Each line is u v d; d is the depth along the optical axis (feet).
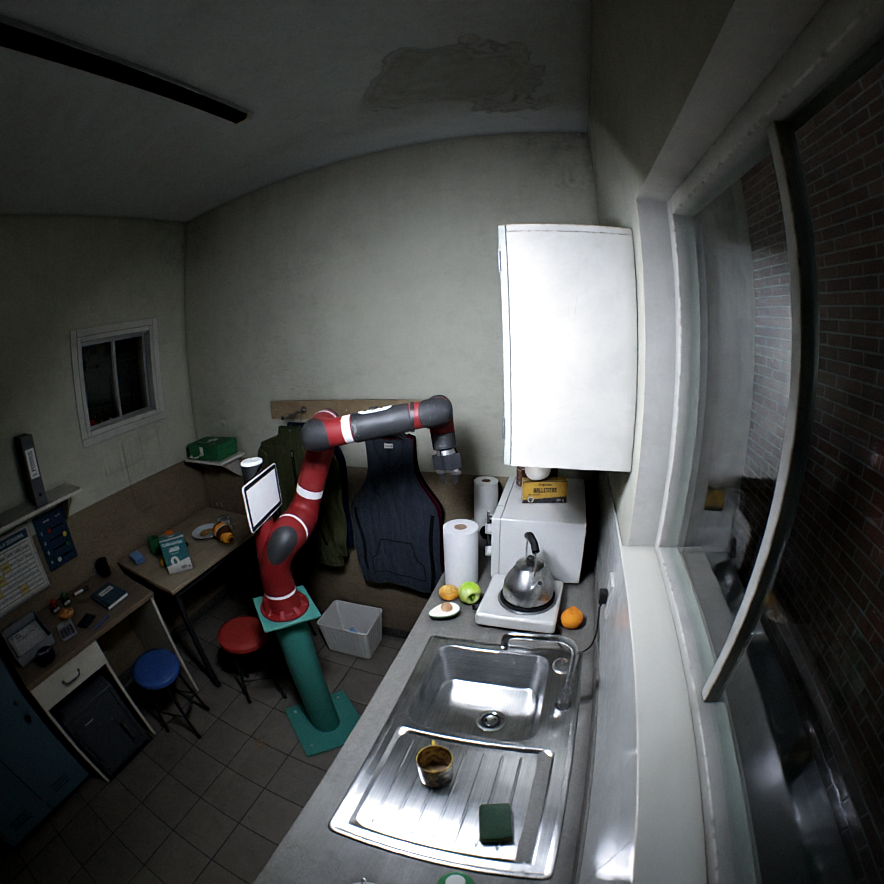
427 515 6.580
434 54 2.723
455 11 1.983
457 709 3.571
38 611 3.833
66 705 3.170
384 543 6.981
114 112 2.111
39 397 4.124
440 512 6.598
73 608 4.223
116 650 5.451
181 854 2.517
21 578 3.586
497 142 4.902
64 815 2.144
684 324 2.296
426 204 5.514
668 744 1.231
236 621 6.134
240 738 5.011
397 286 6.029
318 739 5.272
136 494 6.514
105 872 1.692
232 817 3.436
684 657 1.702
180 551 5.816
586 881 1.148
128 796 3.073
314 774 4.581
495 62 2.870
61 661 3.109
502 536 4.818
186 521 7.749
